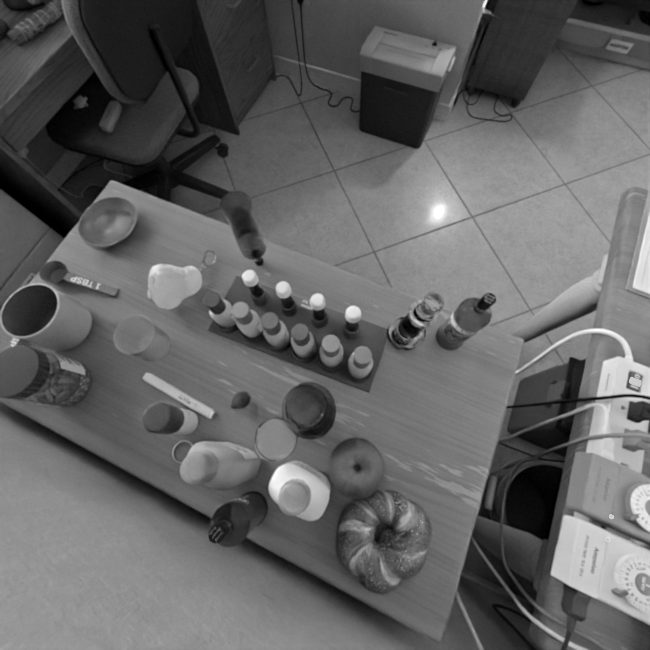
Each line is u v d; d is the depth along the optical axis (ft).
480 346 1.763
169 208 2.109
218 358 1.786
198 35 4.393
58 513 1.162
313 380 1.732
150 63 3.118
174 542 1.343
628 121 5.579
